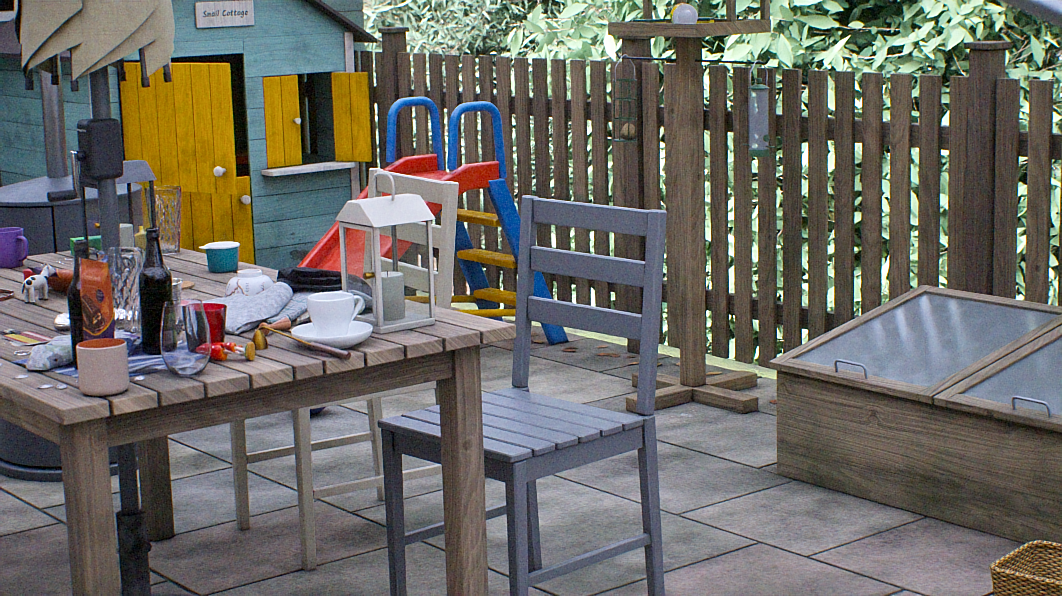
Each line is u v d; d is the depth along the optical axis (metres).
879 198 5.472
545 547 4.361
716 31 5.357
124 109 6.928
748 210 5.917
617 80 5.789
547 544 4.383
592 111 6.466
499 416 3.816
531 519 4.120
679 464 5.037
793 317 5.822
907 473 4.540
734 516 4.560
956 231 5.255
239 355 3.103
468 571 3.423
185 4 7.055
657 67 6.180
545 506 4.686
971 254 5.202
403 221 3.281
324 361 3.092
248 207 7.347
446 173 6.554
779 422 4.874
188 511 4.731
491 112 6.312
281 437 5.442
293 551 4.384
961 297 5.054
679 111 5.597
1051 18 1.624
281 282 3.471
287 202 7.462
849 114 5.516
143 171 4.057
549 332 6.598
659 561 3.855
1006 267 5.132
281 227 7.459
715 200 6.032
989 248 5.165
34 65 3.441
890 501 4.598
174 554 4.385
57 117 5.066
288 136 7.425
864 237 5.537
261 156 7.356
